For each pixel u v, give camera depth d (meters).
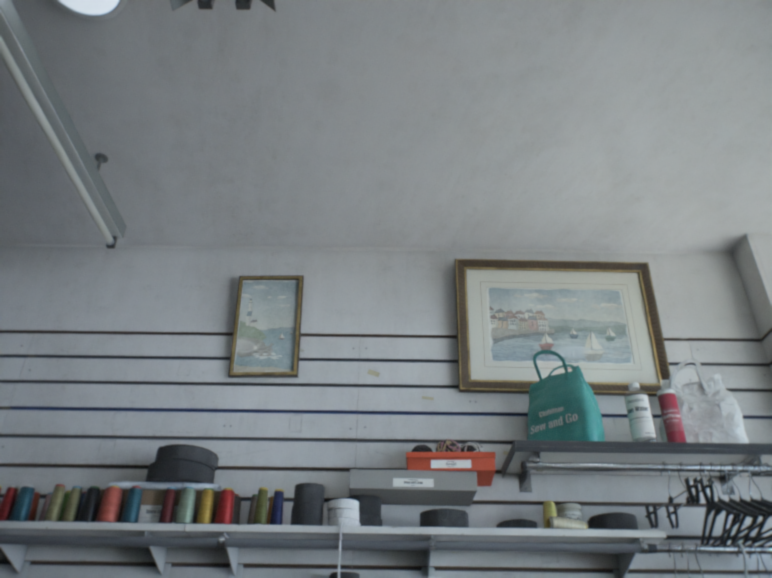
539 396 2.213
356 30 1.847
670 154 2.230
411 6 1.783
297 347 2.419
